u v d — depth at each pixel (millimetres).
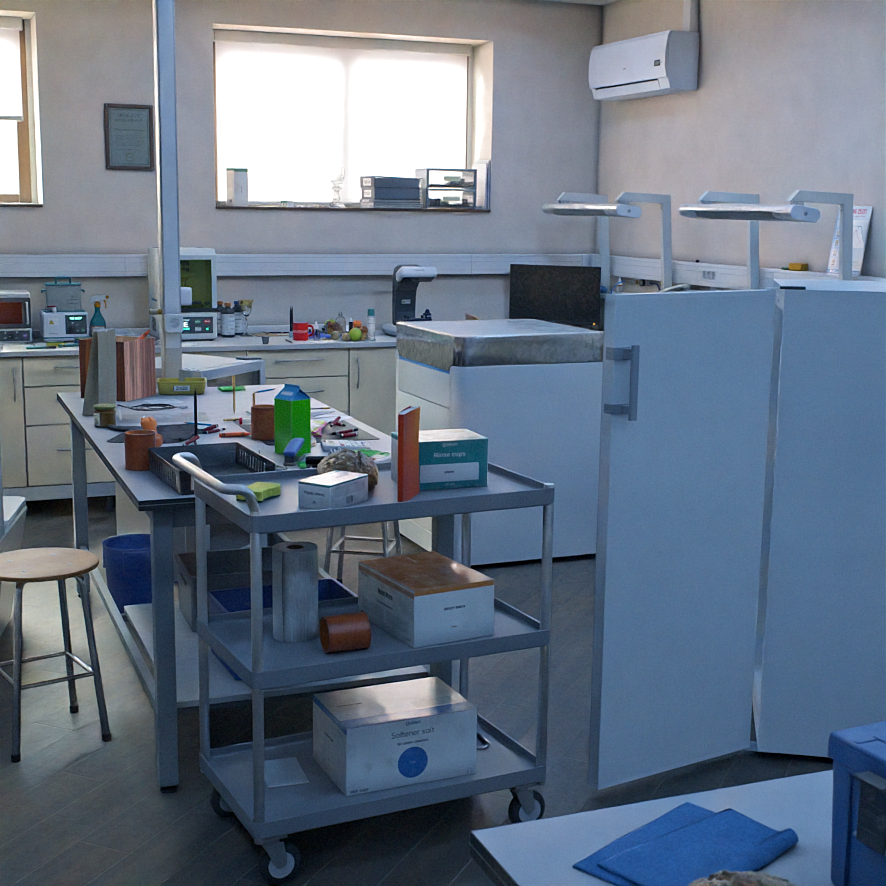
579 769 3668
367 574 3315
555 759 3732
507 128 7733
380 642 3164
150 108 6969
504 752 3401
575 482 5760
